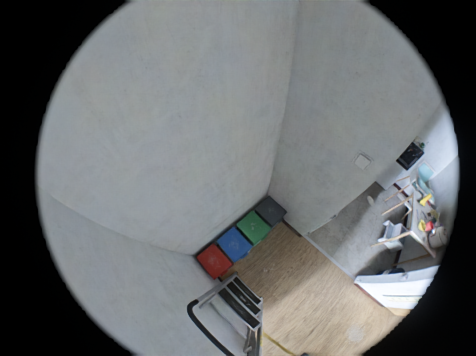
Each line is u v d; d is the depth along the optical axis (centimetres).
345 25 24.6
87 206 25.7
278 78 53.2
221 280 122.9
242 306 65.4
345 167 63.6
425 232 70.7
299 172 95.2
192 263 97.1
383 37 18.4
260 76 46.2
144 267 40.8
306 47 41.4
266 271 132.5
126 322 14.7
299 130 74.5
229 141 58.9
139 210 43.7
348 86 40.4
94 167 23.8
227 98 43.7
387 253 124.0
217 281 112.8
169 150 40.5
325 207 92.9
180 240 80.5
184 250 94.3
